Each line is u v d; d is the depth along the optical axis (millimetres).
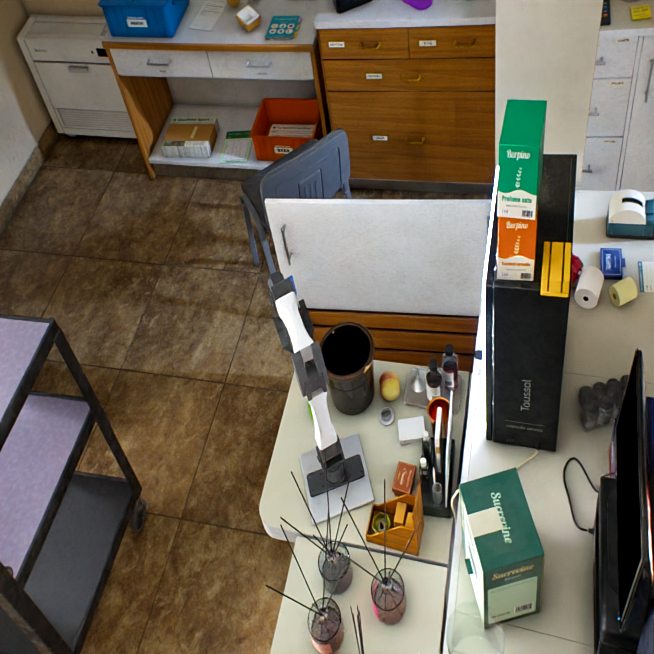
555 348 1872
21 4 4894
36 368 2662
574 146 2534
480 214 2859
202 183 4735
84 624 3057
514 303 1813
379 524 2393
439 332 3310
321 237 3109
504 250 1743
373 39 3751
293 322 2267
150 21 4132
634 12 3388
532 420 2070
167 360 3994
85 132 5146
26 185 4992
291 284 2339
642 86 3502
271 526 2475
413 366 2698
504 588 1806
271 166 3978
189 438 3695
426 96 3870
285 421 2688
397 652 2189
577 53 2273
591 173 3848
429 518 2389
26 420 3035
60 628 3070
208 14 4229
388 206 2928
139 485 3384
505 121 1603
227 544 3349
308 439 2629
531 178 1596
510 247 1734
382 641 2213
